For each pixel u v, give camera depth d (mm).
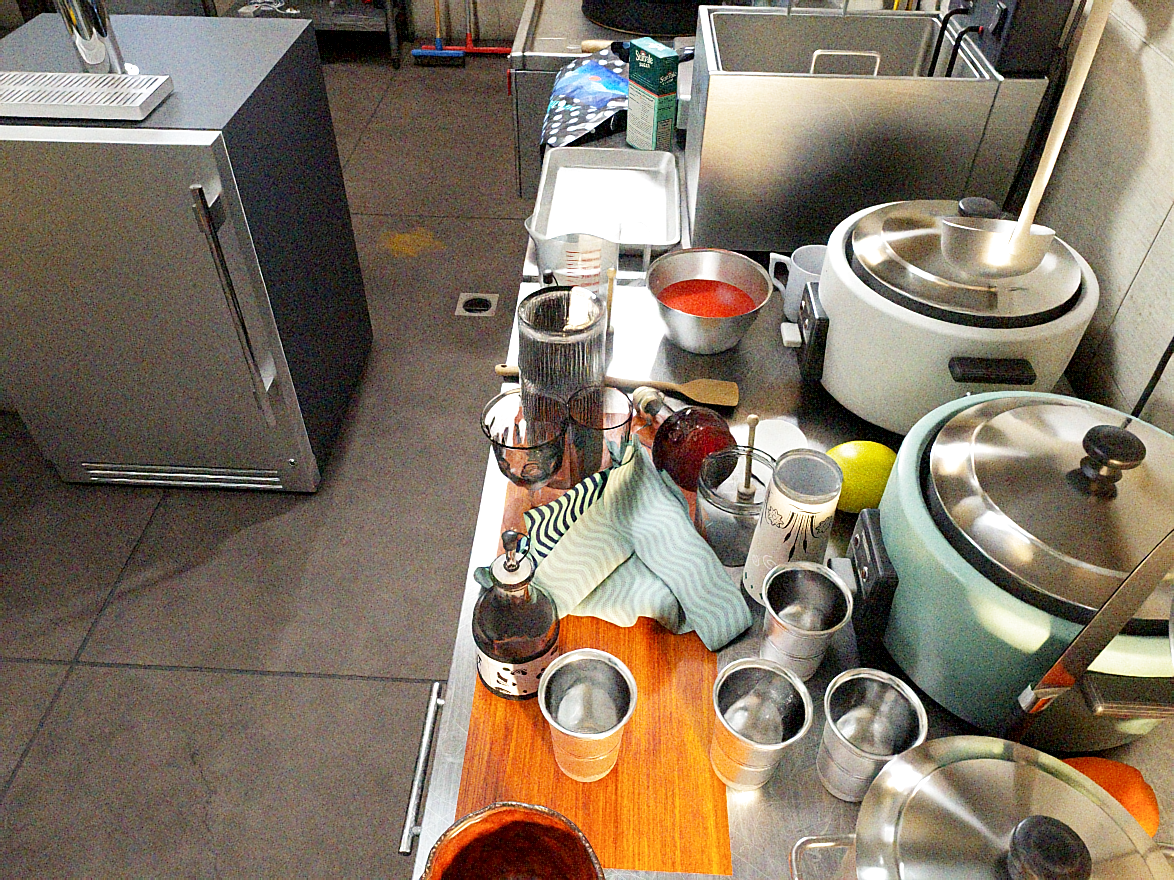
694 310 1114
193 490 2057
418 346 2470
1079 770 634
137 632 1768
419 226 2959
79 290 1656
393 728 1619
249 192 1602
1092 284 919
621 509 848
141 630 1772
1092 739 675
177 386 1811
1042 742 688
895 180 1171
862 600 745
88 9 1536
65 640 1753
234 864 1440
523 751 719
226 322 1690
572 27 2063
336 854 1453
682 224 1351
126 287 1645
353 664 1717
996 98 1090
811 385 1068
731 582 823
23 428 2211
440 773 706
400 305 2617
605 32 2039
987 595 625
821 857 659
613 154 1476
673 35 2012
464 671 774
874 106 1104
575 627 808
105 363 1778
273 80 1691
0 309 1696
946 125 1116
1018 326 879
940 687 710
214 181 1485
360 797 1523
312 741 1599
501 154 3362
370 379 2362
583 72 1744
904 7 1739
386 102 3718
